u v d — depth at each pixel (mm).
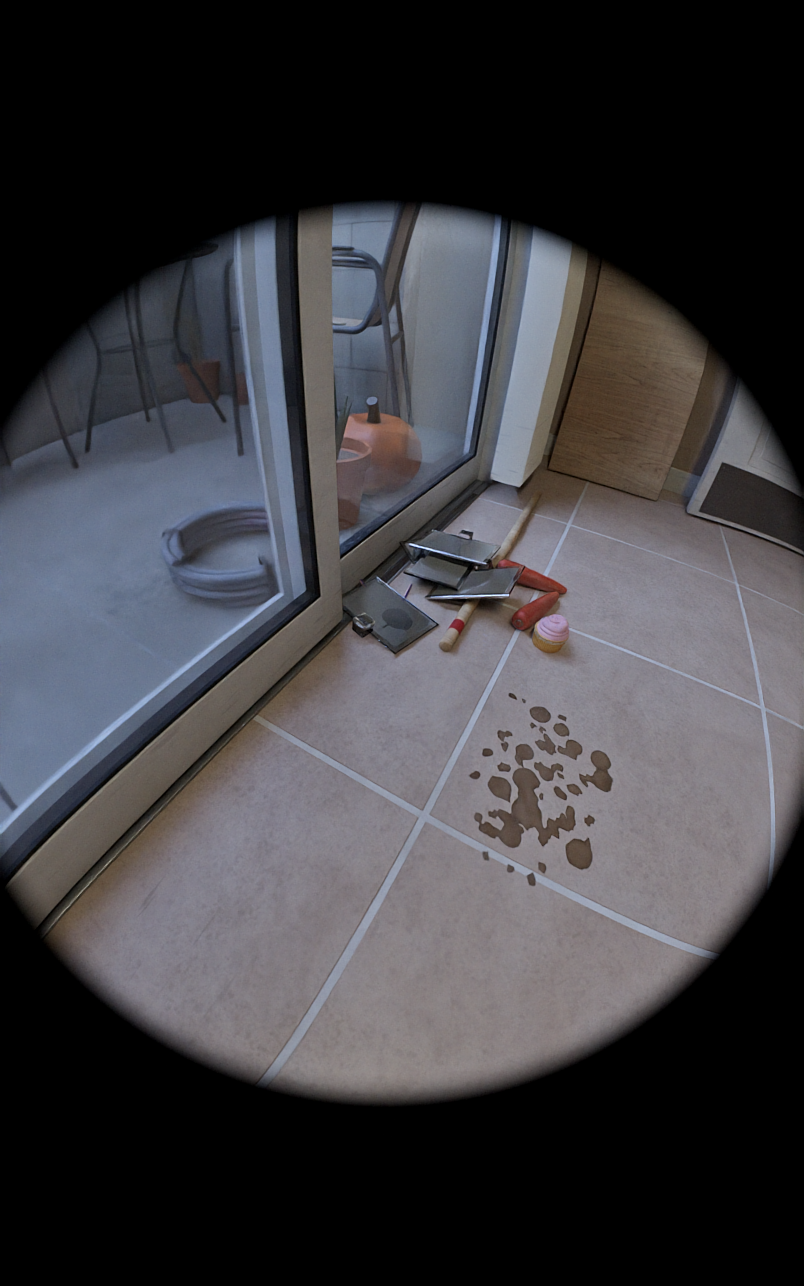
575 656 693
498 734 568
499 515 1086
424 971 361
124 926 366
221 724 526
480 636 719
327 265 362
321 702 595
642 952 367
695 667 687
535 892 417
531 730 576
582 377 1193
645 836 463
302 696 602
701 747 560
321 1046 309
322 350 416
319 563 587
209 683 483
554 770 529
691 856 442
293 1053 302
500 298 871
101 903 379
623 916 398
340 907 401
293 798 486
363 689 617
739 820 473
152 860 419
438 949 376
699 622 787
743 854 438
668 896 409
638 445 1205
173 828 448
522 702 613
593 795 504
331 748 540
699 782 517
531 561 917
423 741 554
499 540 982
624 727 585
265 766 516
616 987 344
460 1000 342
